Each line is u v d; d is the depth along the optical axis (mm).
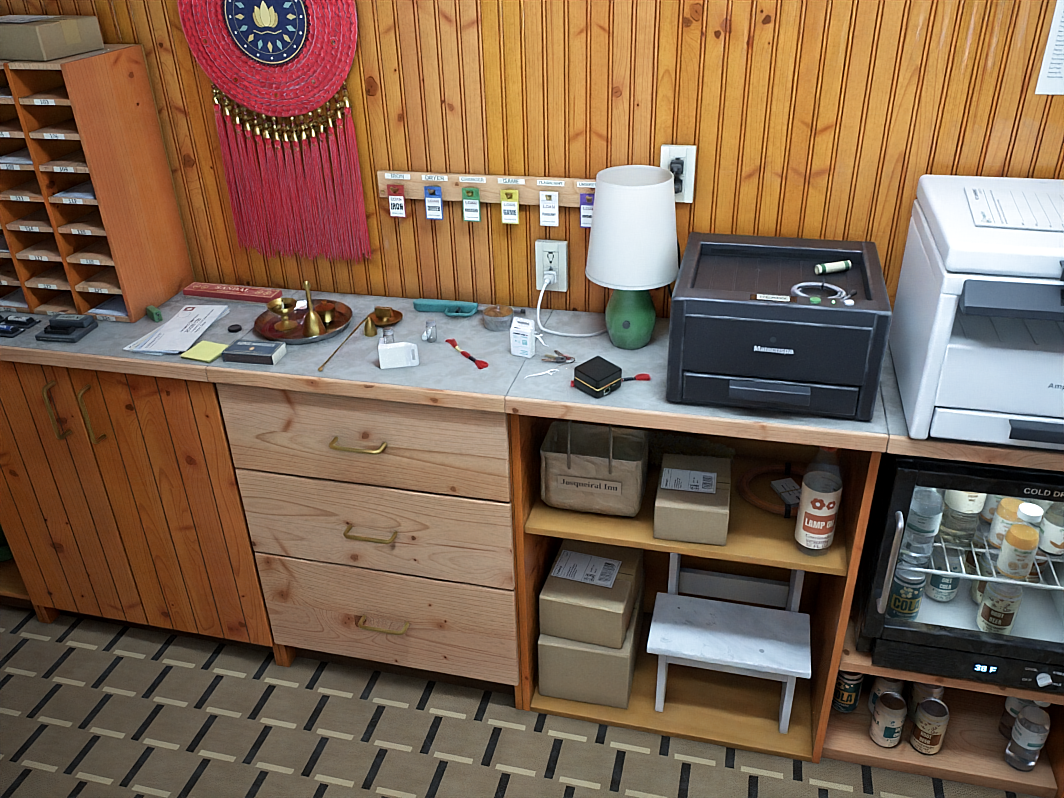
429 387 1779
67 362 1967
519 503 1891
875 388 1572
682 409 1676
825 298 1558
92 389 2011
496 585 1998
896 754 2023
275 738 2154
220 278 2289
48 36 1829
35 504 2253
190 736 2167
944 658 1807
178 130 2109
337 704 2239
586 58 1806
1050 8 1570
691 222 1914
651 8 1729
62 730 2194
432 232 2078
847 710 2116
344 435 1895
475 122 1924
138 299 2095
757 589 2262
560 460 1893
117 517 2201
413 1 1835
